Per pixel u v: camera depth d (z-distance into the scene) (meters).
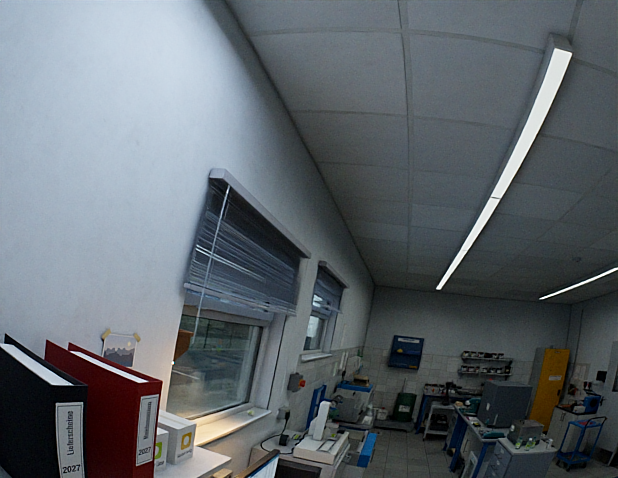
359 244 4.588
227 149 1.417
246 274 1.650
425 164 2.255
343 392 4.306
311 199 2.599
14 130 0.530
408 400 6.502
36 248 0.643
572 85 1.161
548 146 1.678
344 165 2.500
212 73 1.208
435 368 7.011
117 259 0.917
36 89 0.555
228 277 1.478
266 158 1.787
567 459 3.409
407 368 7.135
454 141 1.909
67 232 0.733
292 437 2.376
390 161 2.315
